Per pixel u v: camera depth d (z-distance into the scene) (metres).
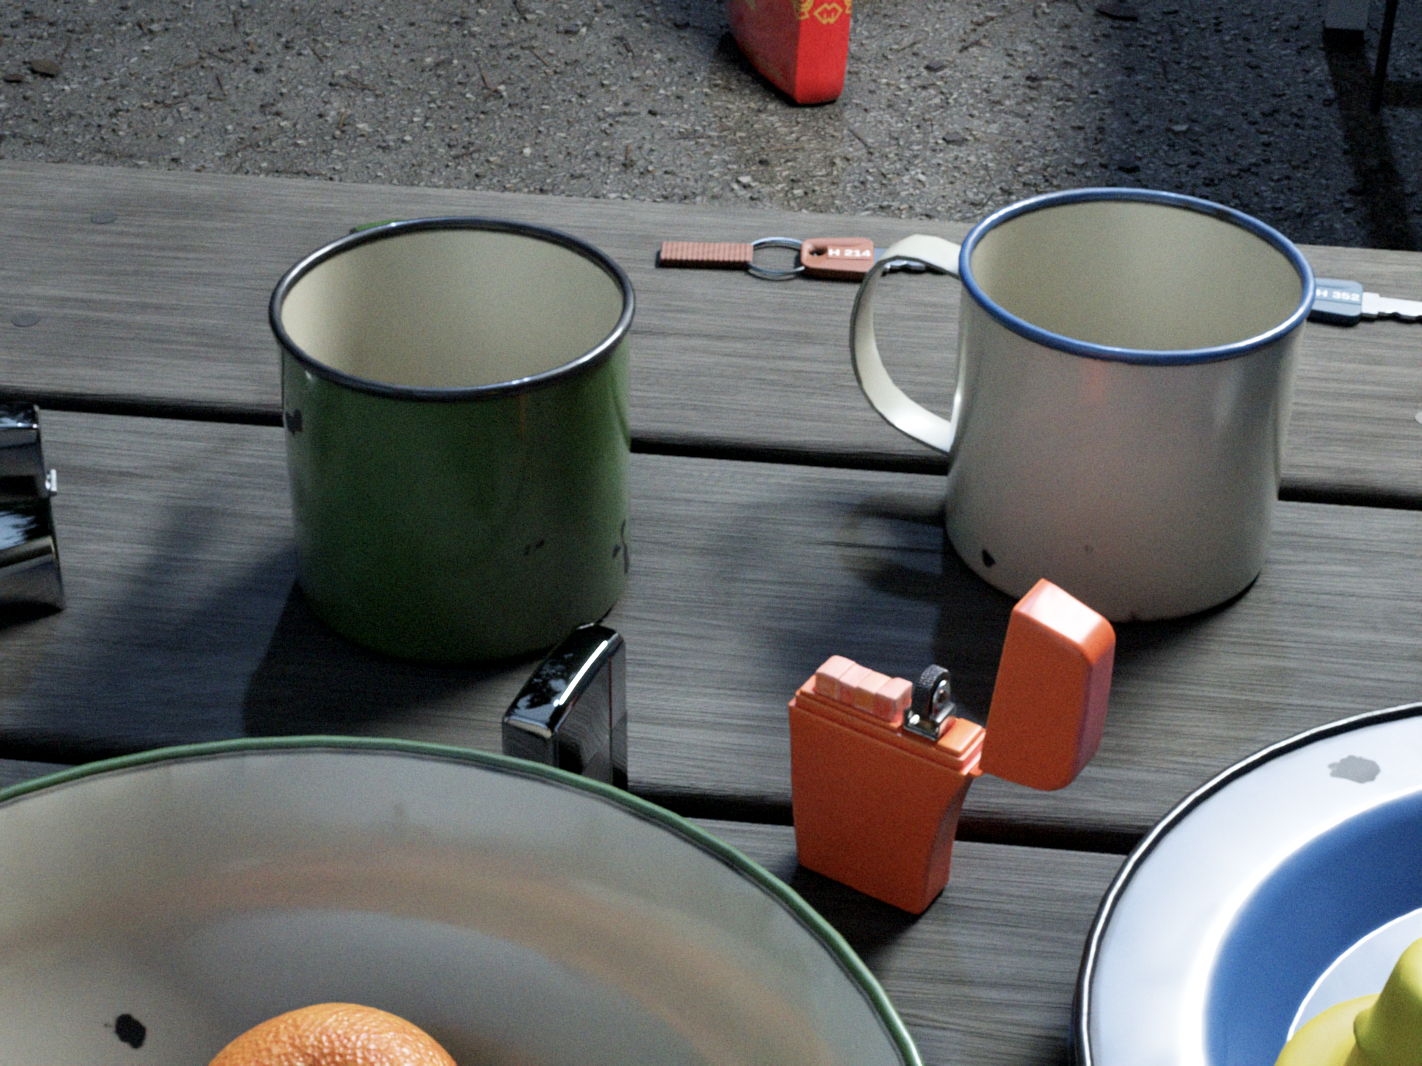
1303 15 2.903
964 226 0.847
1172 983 0.518
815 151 2.606
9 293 0.801
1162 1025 0.508
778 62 2.683
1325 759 0.575
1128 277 0.703
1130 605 0.660
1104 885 0.584
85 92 2.696
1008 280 0.692
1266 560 0.691
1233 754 0.623
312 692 0.638
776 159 2.589
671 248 0.825
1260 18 2.900
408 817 0.511
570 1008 0.506
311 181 0.868
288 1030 0.472
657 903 0.495
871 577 0.682
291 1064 0.467
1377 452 0.736
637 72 2.757
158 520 0.699
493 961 0.512
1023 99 2.708
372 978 0.515
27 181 0.864
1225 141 2.638
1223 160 2.602
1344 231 2.478
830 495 0.714
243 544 0.690
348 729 0.626
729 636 0.660
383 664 0.648
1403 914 0.561
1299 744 0.577
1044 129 2.655
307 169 2.556
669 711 0.634
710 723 0.630
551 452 0.620
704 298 0.805
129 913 0.510
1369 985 0.543
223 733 0.624
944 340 0.785
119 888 0.508
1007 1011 0.551
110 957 0.509
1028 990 0.556
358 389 0.604
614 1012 0.502
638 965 0.500
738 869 0.481
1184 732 0.630
